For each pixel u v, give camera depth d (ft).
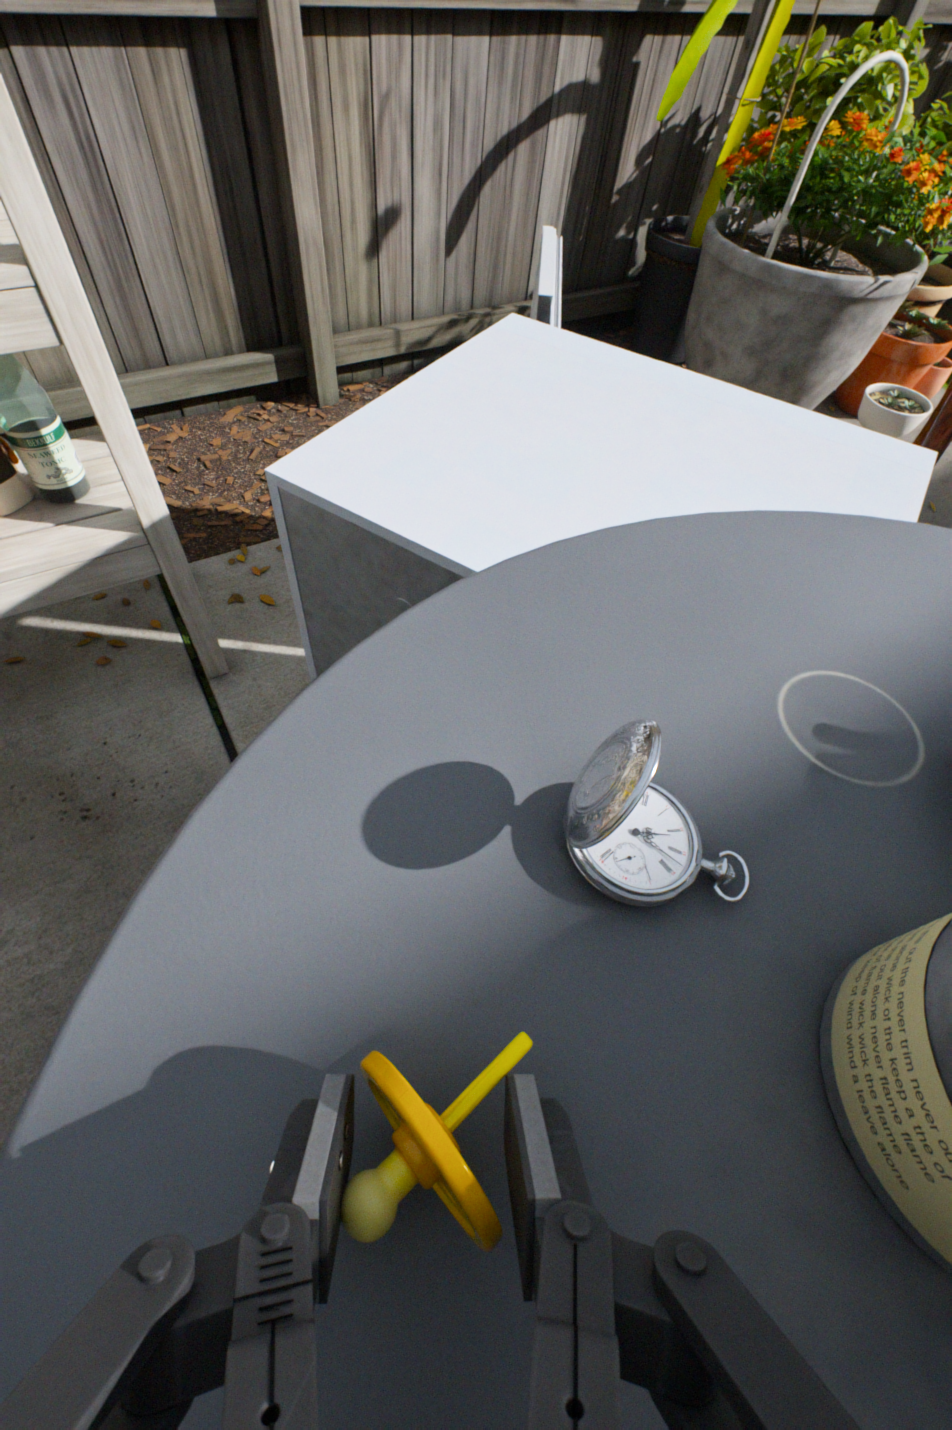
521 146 5.239
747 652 0.919
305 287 4.899
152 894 0.654
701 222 5.828
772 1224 0.518
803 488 1.617
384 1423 0.439
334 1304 0.474
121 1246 0.487
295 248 4.747
